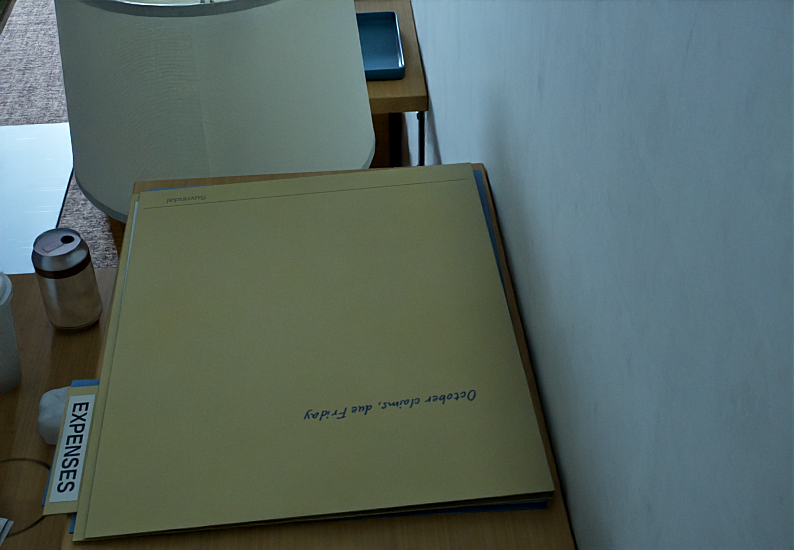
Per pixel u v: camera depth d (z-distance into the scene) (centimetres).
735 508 30.3
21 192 249.4
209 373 61.6
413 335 63.1
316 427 58.0
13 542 110.1
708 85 30.5
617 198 41.4
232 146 88.3
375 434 57.4
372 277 67.4
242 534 53.7
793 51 24.7
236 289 67.2
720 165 29.9
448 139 104.5
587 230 46.8
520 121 62.5
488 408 58.4
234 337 63.8
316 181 75.8
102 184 93.8
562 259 52.6
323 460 56.2
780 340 26.4
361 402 59.2
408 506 54.1
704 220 31.5
